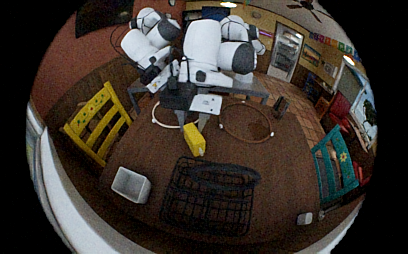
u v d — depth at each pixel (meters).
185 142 0.334
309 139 1.306
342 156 0.216
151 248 0.121
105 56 0.786
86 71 0.613
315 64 1.936
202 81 0.191
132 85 0.832
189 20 2.153
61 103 0.401
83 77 0.602
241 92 0.805
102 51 0.699
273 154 0.308
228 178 0.265
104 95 0.463
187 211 0.210
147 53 0.245
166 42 0.291
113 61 0.953
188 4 1.767
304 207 0.177
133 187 0.230
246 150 0.319
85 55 0.489
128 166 0.271
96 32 0.433
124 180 0.227
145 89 0.822
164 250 0.133
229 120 0.400
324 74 1.694
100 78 0.865
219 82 0.189
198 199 0.230
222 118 0.405
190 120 0.394
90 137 0.393
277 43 3.512
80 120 0.321
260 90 0.791
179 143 0.331
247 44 0.208
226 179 0.263
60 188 0.052
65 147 0.515
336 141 0.286
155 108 0.439
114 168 0.260
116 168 0.261
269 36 2.044
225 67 0.270
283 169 0.271
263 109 0.458
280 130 0.377
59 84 0.304
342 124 1.012
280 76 3.394
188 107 0.143
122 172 0.222
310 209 0.164
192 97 0.151
